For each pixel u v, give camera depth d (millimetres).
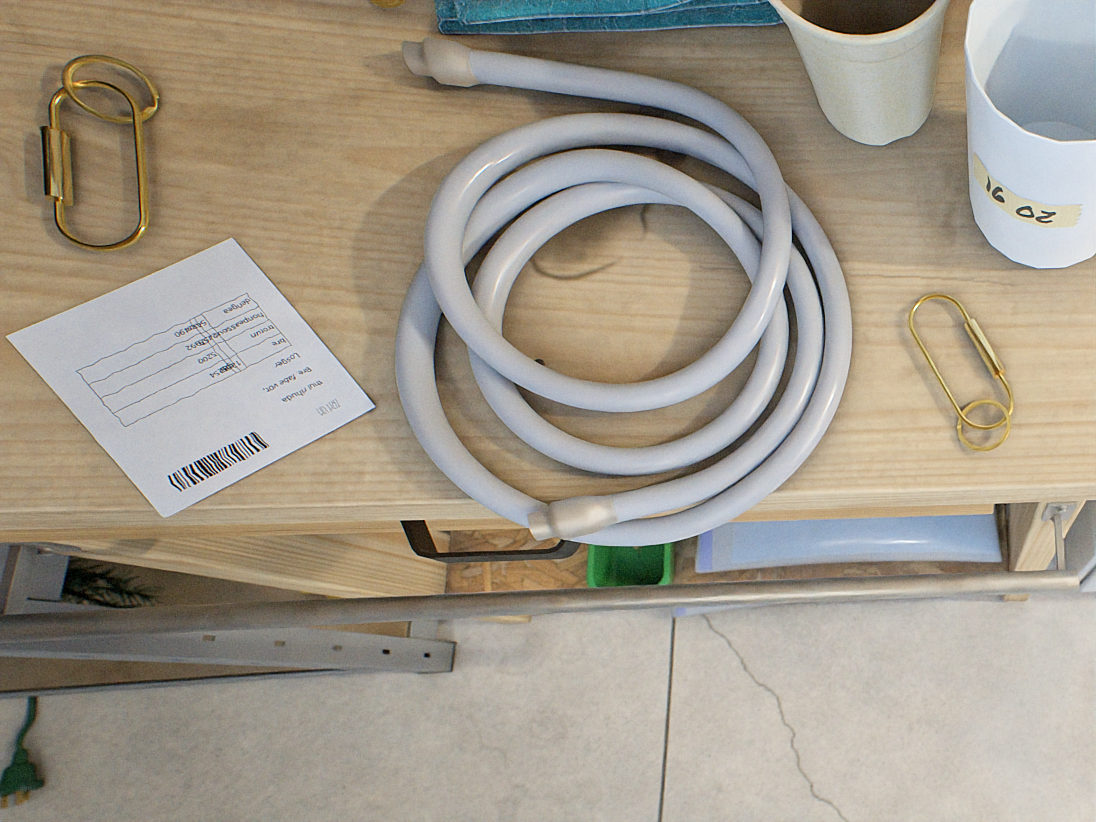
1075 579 667
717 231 431
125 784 1210
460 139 454
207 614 652
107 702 1230
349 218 444
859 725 1232
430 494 416
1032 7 394
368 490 416
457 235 417
